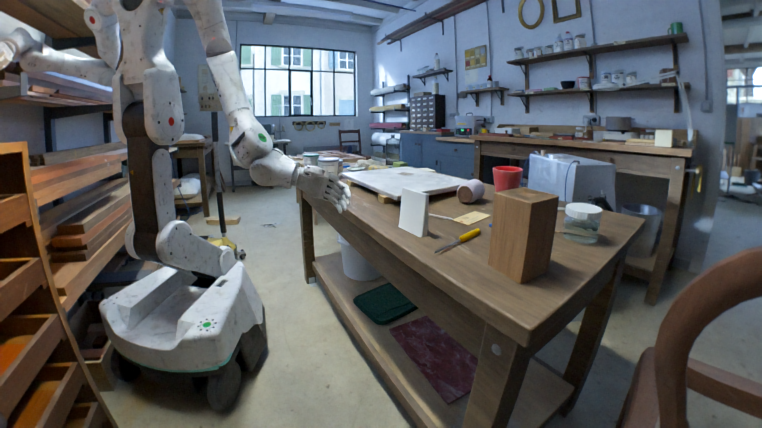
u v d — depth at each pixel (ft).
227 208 10.378
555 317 1.024
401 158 12.928
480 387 1.247
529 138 5.971
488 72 9.480
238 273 3.509
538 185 4.437
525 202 1.246
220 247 3.677
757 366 1.466
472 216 2.341
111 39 2.636
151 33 2.364
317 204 4.240
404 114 14.712
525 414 1.850
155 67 2.356
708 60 3.553
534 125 7.844
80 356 1.384
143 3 2.202
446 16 10.871
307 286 5.264
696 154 3.945
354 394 2.755
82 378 1.316
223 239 5.765
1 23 2.025
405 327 3.294
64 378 1.159
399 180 3.380
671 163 3.283
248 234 7.878
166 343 2.215
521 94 7.576
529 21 7.679
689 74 3.955
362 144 17.834
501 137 6.622
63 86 2.937
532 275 1.283
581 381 1.959
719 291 0.502
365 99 17.672
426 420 1.972
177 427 2.011
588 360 1.941
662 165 3.422
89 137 4.631
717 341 2.126
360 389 2.832
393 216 2.461
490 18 9.086
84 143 4.418
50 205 3.170
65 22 2.613
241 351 2.808
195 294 3.263
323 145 16.694
